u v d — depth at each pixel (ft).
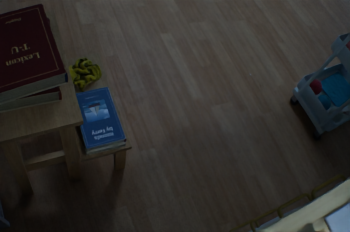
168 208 3.842
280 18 6.400
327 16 7.033
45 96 2.300
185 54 5.185
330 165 4.753
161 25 5.407
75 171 3.423
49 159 3.039
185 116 4.576
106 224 3.565
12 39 2.266
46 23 2.421
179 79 4.890
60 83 2.317
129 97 4.520
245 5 6.312
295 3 6.906
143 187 3.906
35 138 3.877
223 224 3.889
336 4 7.526
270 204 4.174
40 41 2.316
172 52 5.141
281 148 4.689
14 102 2.211
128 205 3.746
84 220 3.525
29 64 2.190
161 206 3.835
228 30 5.754
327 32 6.651
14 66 2.151
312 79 4.594
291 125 4.964
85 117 3.118
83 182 3.755
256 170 4.396
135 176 3.955
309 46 6.167
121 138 3.097
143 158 4.104
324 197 1.573
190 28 5.535
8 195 3.428
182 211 3.862
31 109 2.312
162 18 5.505
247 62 5.439
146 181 3.955
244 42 5.690
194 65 5.107
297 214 1.487
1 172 3.540
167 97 4.670
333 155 4.871
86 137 3.014
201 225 3.822
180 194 3.970
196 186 4.075
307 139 4.902
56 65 2.240
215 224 3.867
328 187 4.531
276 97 5.189
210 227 3.833
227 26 5.807
